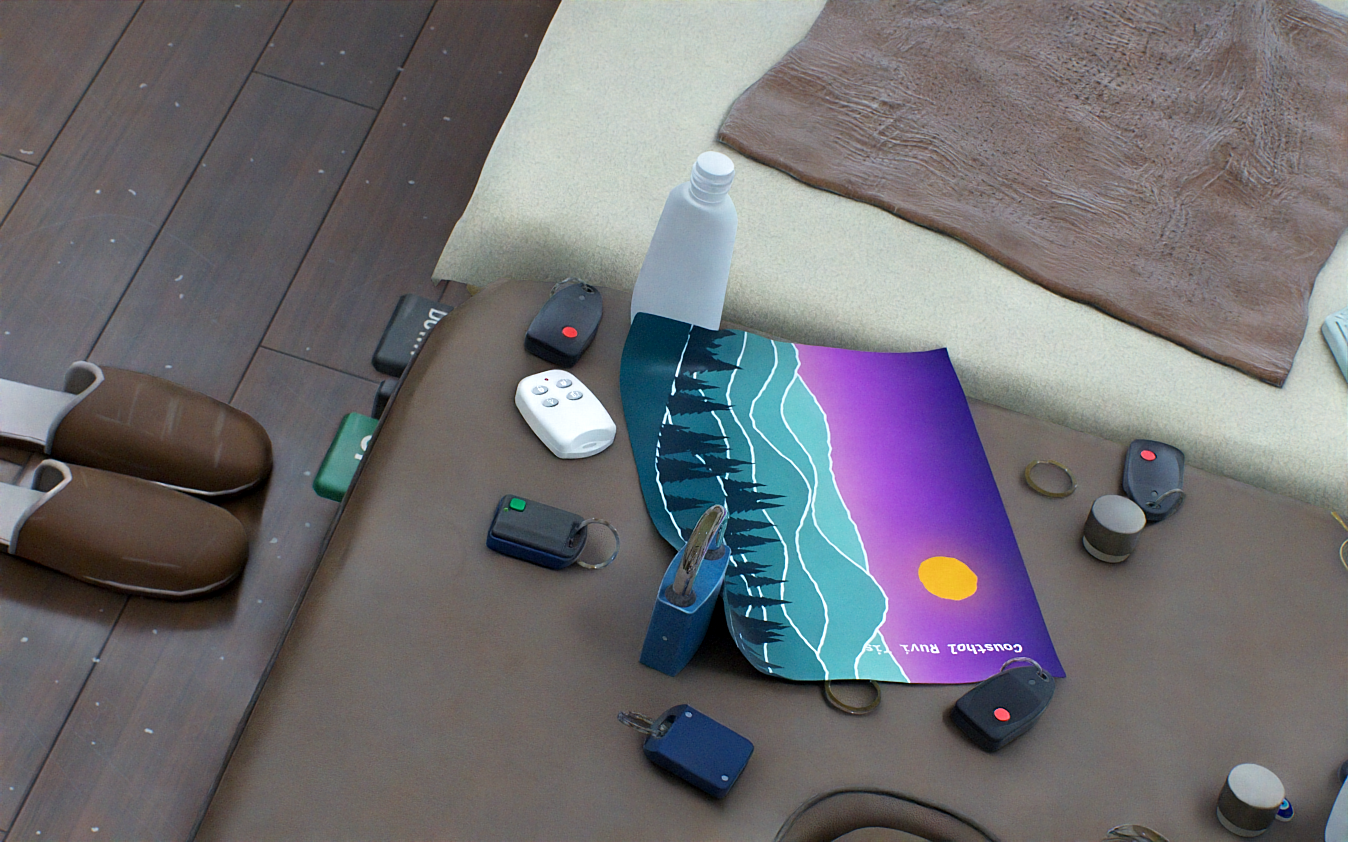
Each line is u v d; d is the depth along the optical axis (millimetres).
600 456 1991
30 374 2769
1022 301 2170
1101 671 1945
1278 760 1922
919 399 2084
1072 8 2415
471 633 1867
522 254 2146
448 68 3181
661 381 2047
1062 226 2230
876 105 2281
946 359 2121
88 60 3080
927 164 2246
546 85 2235
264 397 2805
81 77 3060
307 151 3049
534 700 1839
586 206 2152
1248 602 2014
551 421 1983
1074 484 2053
